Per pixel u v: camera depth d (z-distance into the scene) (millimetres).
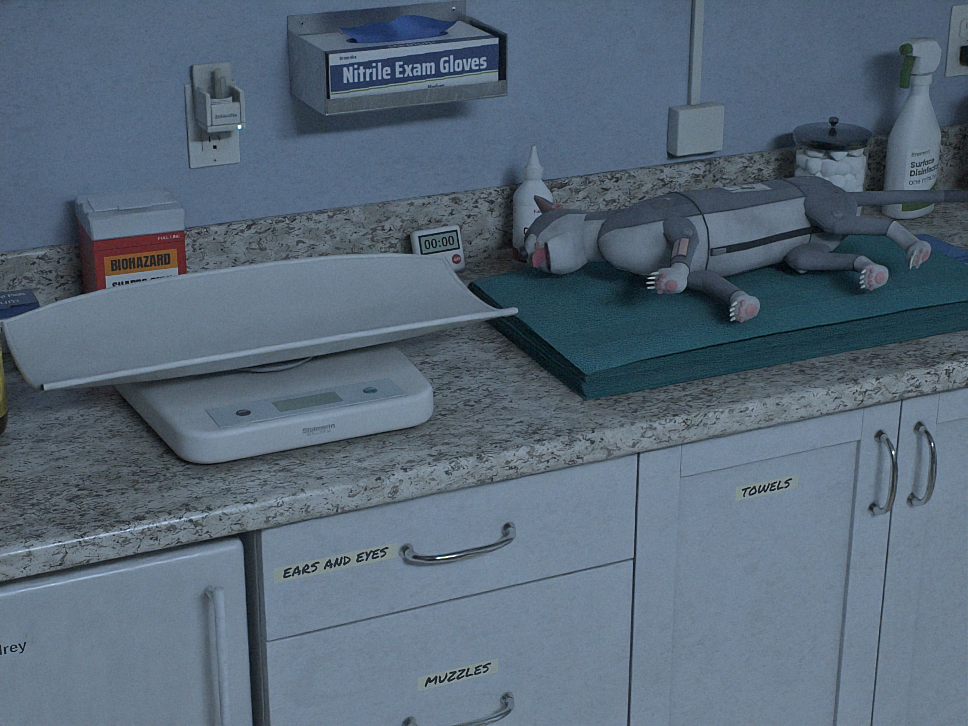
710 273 2351
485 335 2387
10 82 2320
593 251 2392
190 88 2416
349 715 2135
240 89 2391
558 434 2101
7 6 2286
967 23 2916
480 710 2215
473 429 2113
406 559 2093
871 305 2357
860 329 2332
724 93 2778
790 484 2310
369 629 2105
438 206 2614
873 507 2365
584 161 2715
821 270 2470
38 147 2364
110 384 2021
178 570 1994
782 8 2769
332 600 2070
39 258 2393
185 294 2247
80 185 2404
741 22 2747
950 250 2670
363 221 2573
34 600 1933
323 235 2554
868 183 2927
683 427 2152
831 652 2444
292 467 2019
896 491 2327
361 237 2580
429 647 2150
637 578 2248
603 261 2413
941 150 2966
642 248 2342
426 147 2598
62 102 2357
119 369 2104
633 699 2313
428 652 2152
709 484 2255
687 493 2245
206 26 2402
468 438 2090
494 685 2211
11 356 2318
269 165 2507
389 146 2573
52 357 2119
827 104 2866
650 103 2729
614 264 2368
